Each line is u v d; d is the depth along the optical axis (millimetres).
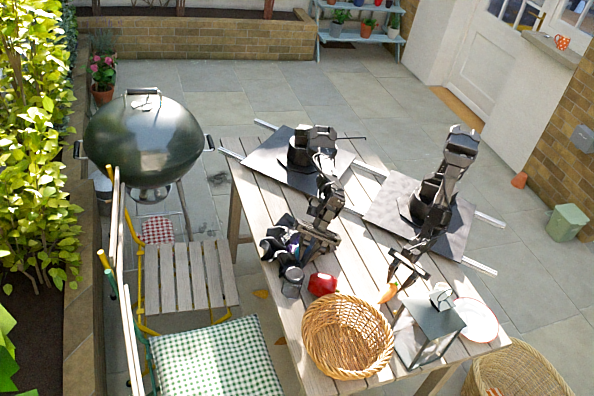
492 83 3991
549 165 3213
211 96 3699
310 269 1470
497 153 3718
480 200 3179
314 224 1320
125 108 1706
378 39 4594
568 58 2920
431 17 4346
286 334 1274
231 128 3381
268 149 1908
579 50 3057
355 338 1293
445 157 1389
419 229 1666
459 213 1778
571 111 2980
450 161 1386
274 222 1612
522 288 2581
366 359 1244
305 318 1210
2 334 941
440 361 1282
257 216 1622
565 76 3003
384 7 4615
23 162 1341
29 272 1768
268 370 1436
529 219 3102
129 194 1978
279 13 4535
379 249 1599
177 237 2471
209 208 2685
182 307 1609
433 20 4322
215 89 3799
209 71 4032
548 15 3269
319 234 1322
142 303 2122
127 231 2448
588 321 2454
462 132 1393
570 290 2626
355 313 1303
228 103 3656
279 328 2136
